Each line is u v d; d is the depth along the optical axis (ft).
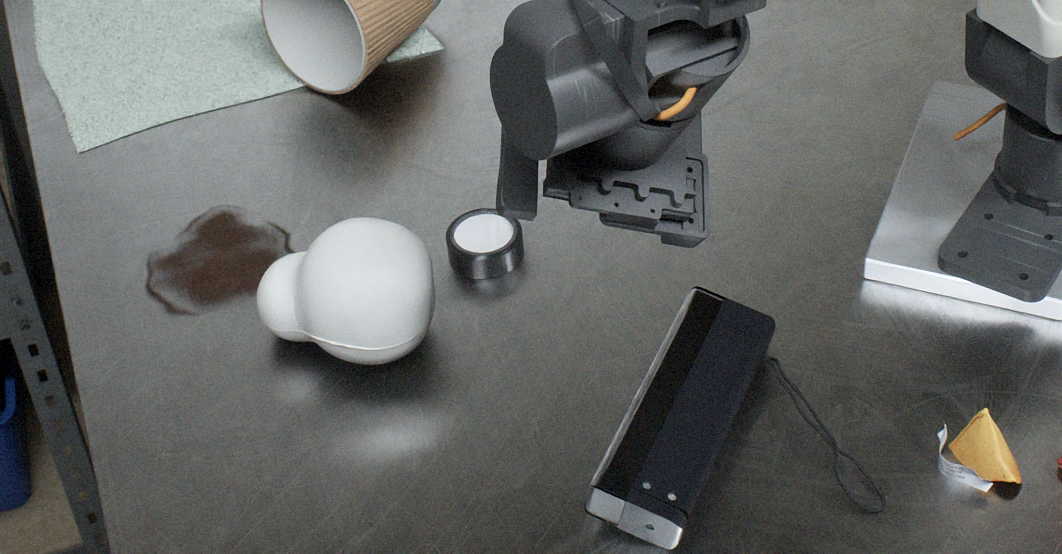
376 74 4.482
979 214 3.725
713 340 3.500
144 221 4.114
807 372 3.540
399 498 3.387
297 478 3.451
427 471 3.435
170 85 4.525
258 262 3.962
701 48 2.849
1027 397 3.423
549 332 3.704
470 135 4.251
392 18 4.347
